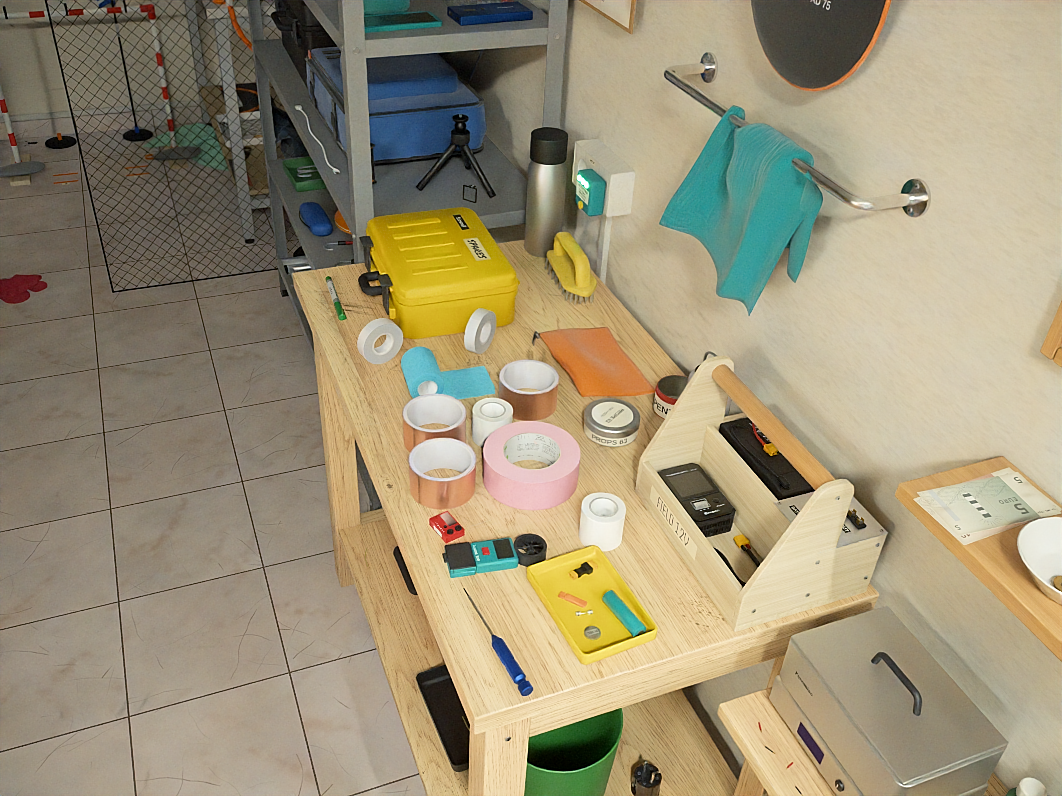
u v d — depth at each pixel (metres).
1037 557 0.889
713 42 1.369
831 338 1.245
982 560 0.889
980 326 1.013
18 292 3.098
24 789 1.764
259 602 2.138
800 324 1.301
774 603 1.152
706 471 1.335
